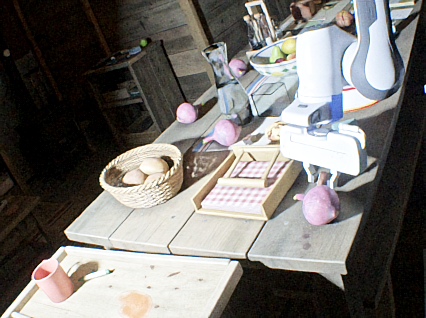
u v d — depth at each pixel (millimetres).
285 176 925
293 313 1398
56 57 4032
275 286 1141
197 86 3411
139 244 985
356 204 816
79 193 3300
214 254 865
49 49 4016
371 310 1214
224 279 759
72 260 1032
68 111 3623
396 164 1385
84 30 3637
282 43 1509
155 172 1148
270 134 1156
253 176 990
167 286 828
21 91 3502
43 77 4036
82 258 1024
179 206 1055
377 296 980
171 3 3061
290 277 1149
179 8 3056
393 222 1166
